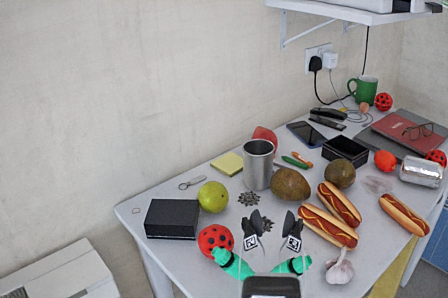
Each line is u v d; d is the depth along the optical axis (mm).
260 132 923
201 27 781
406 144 931
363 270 609
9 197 619
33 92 583
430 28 1392
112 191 796
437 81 1476
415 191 794
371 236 682
